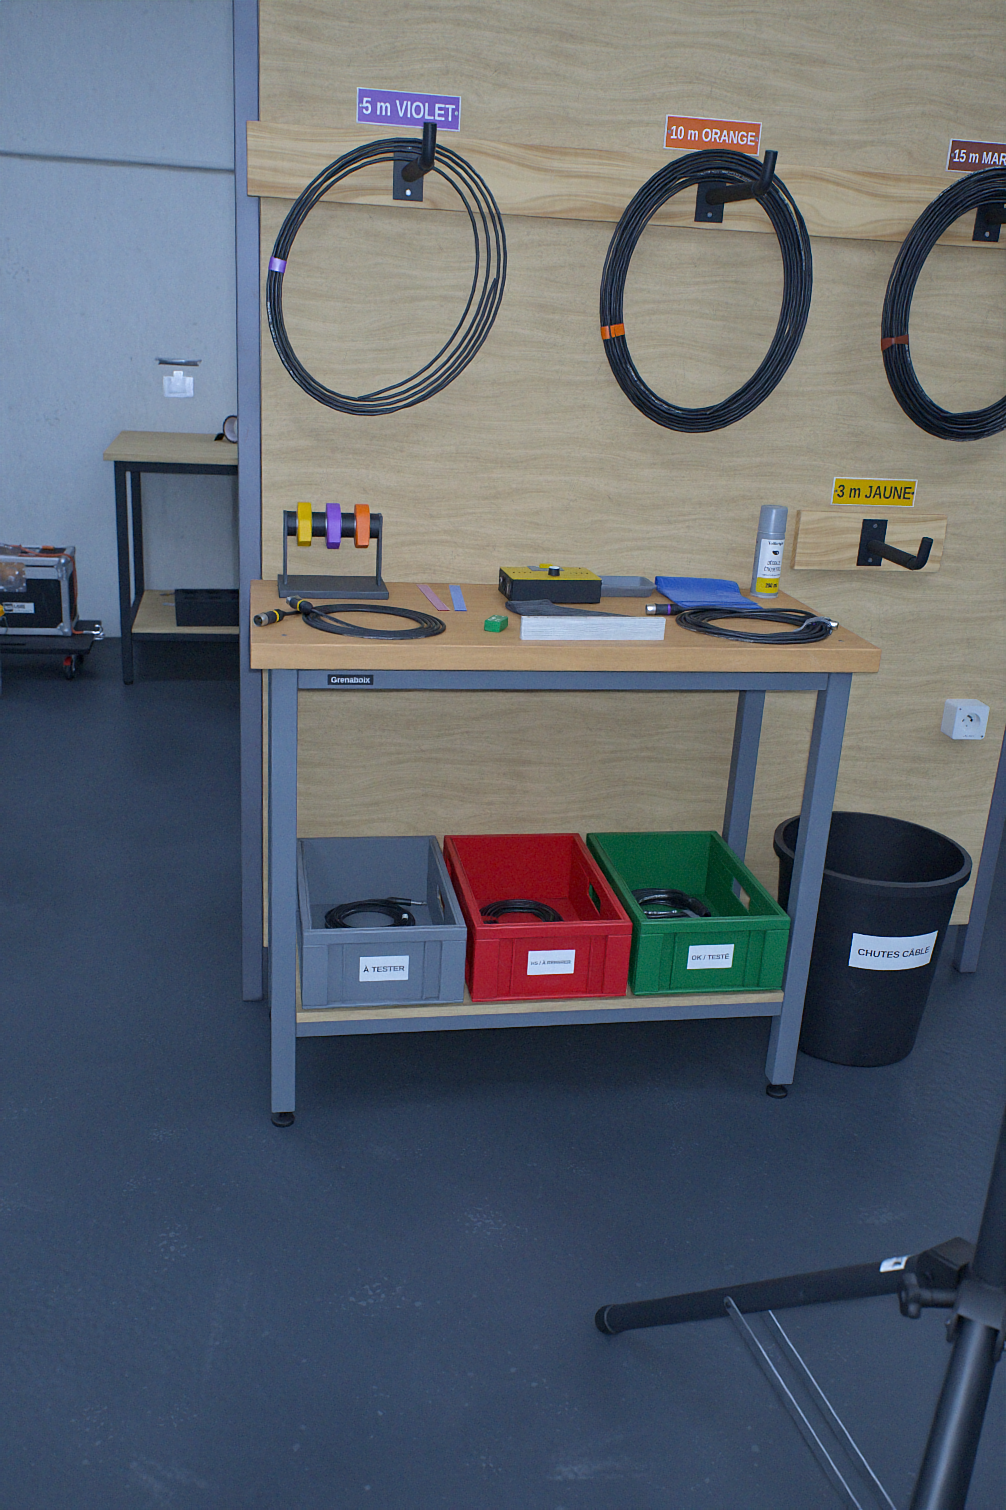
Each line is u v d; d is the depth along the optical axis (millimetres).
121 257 4804
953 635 2671
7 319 4805
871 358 2452
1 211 4688
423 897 2595
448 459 2374
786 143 2299
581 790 2638
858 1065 2554
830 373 2447
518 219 2261
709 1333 1876
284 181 2157
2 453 4951
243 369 2262
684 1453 1679
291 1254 1979
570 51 2190
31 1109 2282
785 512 2424
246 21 2092
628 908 2338
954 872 2569
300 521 2227
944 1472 1157
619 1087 2446
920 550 2345
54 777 3768
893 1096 2471
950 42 2292
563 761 2610
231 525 5187
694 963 2318
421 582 2440
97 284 4819
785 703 2654
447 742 2553
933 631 2660
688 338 2379
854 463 2513
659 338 2370
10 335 4824
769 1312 1578
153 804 3619
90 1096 2327
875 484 2531
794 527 2534
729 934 2312
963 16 2282
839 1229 2104
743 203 2298
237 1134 2247
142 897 3077
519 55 2178
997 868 3532
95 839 3375
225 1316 1854
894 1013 2515
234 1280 1921
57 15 4524
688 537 2503
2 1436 1646
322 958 2173
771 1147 2299
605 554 2485
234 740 4157
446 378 2248
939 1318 1931
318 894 2553
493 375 2340
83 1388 1723
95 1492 1578
